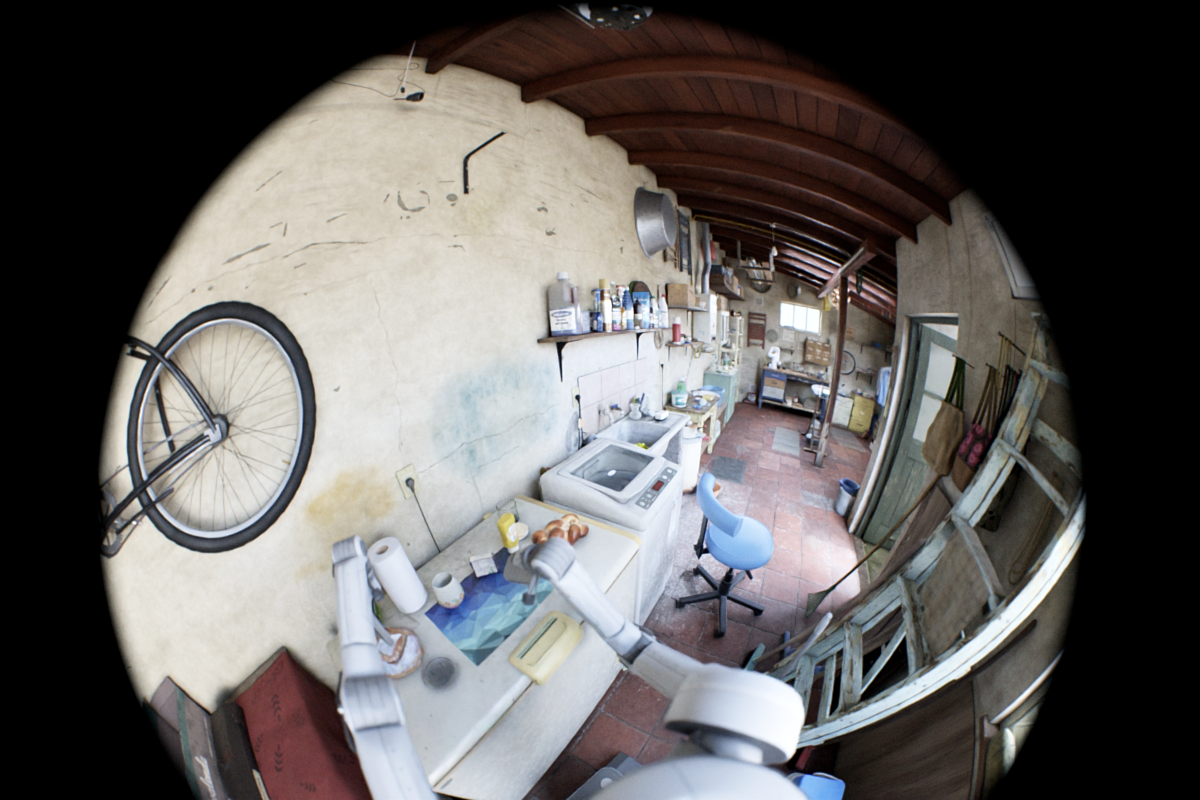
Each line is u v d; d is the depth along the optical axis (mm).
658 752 1130
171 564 236
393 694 343
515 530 1078
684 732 360
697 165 1186
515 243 1058
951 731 255
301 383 531
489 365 1215
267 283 352
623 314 1680
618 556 1062
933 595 479
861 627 799
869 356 3891
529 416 1523
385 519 989
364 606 464
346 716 277
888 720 550
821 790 537
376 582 620
